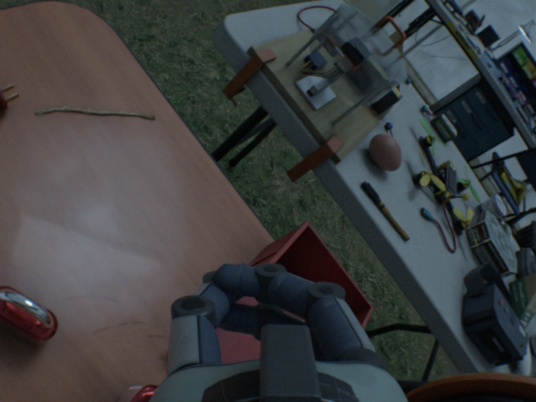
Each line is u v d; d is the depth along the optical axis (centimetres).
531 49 262.6
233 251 47.8
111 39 50.5
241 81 69.4
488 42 257.4
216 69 180.0
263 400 8.7
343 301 17.5
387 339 170.1
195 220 46.5
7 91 38.1
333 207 187.2
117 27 153.8
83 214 38.3
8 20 41.4
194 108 160.5
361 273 178.7
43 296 32.5
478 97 240.4
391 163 74.1
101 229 38.9
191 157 50.2
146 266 40.2
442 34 296.6
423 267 72.5
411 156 89.9
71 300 34.0
